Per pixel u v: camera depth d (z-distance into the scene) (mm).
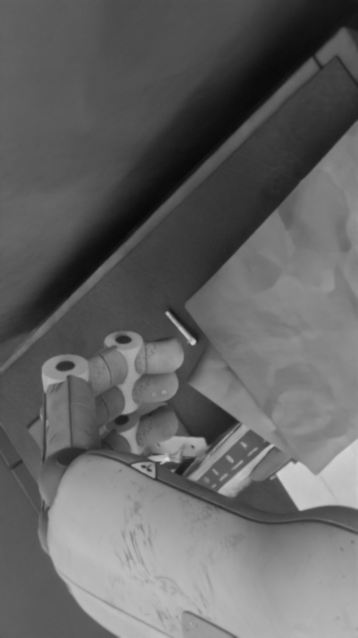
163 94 366
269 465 384
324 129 311
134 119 375
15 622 1040
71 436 221
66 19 237
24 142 315
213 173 370
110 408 309
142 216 636
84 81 292
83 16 242
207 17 306
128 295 472
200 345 439
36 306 745
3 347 881
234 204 369
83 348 545
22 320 775
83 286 514
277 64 439
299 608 146
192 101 407
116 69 300
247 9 324
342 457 388
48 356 593
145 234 438
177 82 361
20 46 235
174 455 488
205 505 180
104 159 410
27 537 1132
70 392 250
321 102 306
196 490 188
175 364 303
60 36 245
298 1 354
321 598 143
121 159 430
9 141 304
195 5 287
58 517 198
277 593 151
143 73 323
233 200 368
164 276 436
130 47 288
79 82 290
